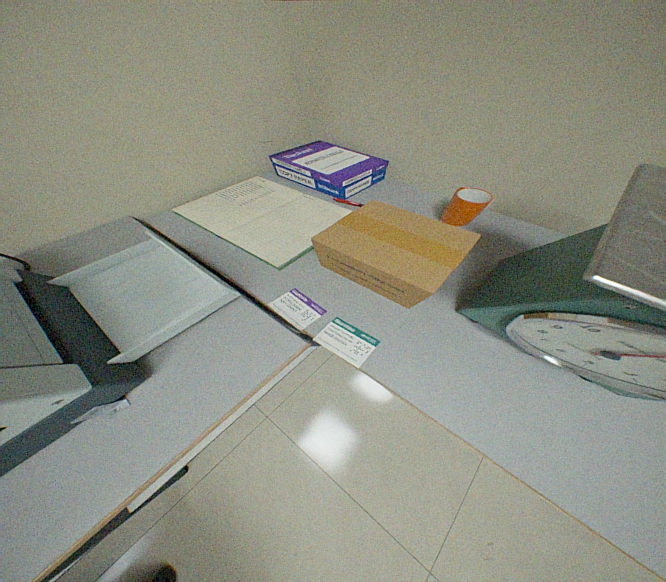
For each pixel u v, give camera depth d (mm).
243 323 312
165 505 670
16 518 190
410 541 629
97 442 224
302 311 345
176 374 267
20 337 201
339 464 735
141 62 340
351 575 590
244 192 555
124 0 293
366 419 818
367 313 344
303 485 702
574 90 300
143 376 250
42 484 204
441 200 558
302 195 551
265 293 367
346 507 671
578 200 411
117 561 601
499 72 326
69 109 325
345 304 354
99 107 343
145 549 615
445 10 304
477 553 616
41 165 344
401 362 296
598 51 264
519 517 661
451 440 780
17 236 382
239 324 311
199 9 342
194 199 556
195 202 524
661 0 220
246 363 276
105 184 414
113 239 425
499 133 390
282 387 886
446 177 525
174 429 232
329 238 302
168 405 246
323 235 306
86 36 292
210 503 674
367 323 333
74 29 283
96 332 271
